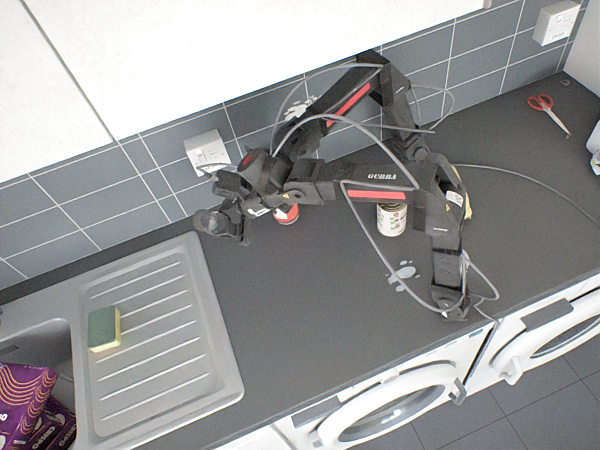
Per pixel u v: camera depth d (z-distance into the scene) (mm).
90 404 1004
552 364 1810
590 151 1225
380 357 974
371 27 664
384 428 1476
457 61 1235
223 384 984
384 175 718
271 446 1209
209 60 607
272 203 856
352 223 1196
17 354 1188
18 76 532
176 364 1034
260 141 1183
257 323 1062
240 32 594
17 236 1115
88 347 1051
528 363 1473
